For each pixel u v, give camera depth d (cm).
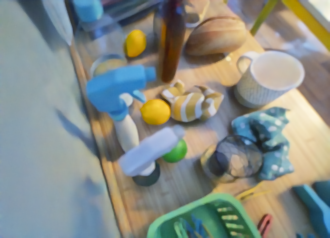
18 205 10.8
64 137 22.3
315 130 37.0
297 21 141.7
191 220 34.4
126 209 37.2
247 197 33.8
